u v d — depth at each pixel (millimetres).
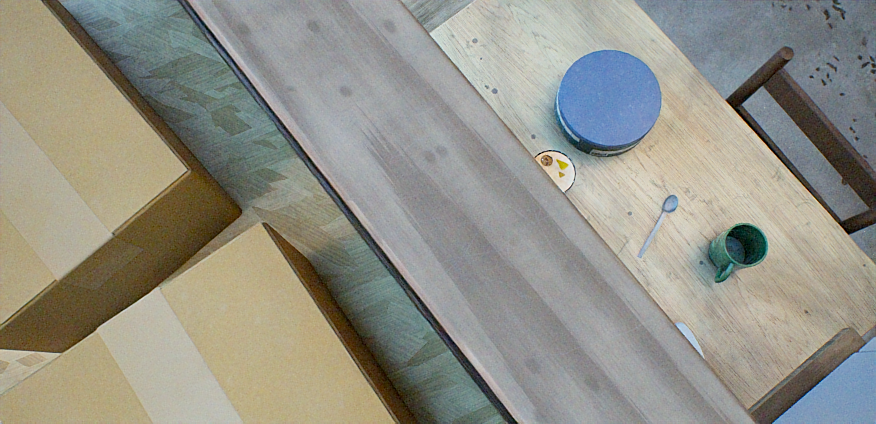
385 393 505
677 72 1540
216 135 675
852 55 2339
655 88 1453
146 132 529
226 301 485
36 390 475
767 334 1433
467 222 279
